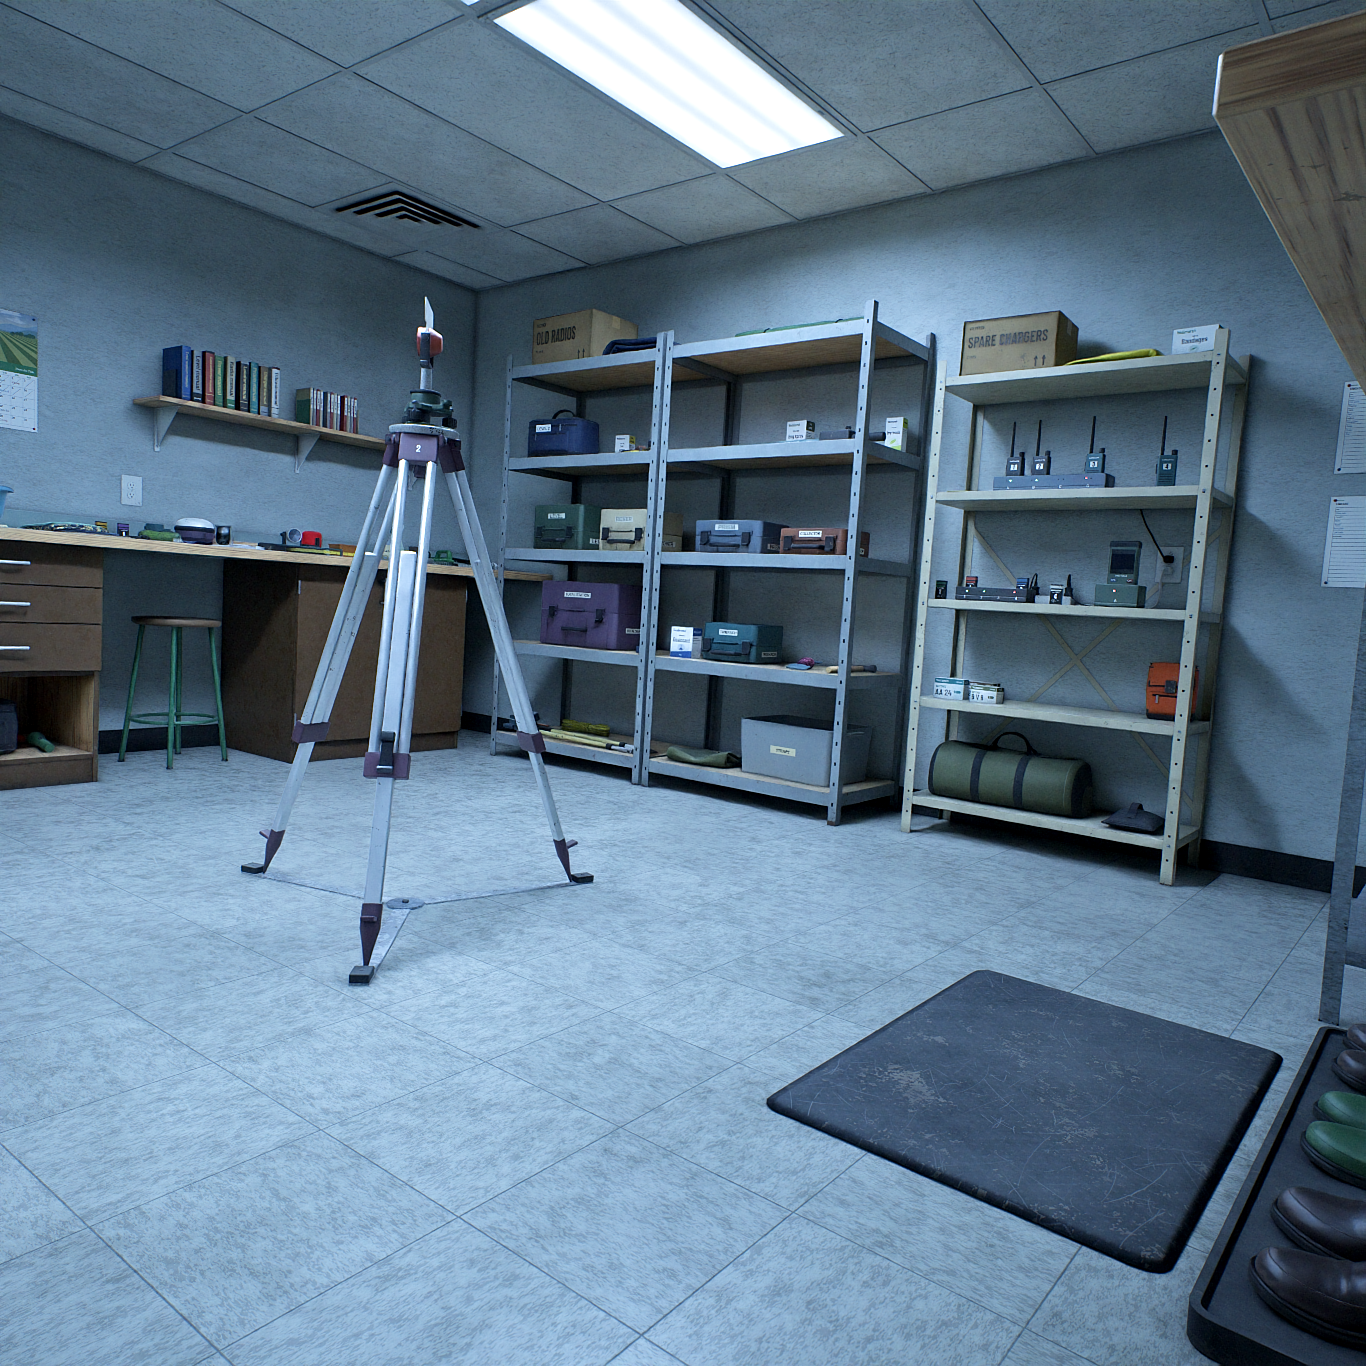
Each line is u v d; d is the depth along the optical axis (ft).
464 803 12.495
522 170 13.332
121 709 14.566
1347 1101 5.261
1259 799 11.117
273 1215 4.232
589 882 9.318
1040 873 10.758
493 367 18.482
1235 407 11.166
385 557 16.195
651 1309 3.801
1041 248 12.417
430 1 9.706
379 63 10.897
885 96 10.902
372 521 8.194
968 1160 4.889
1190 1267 4.275
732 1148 4.937
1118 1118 5.410
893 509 13.680
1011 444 11.905
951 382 11.905
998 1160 4.908
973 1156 4.928
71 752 12.443
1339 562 10.619
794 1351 3.638
